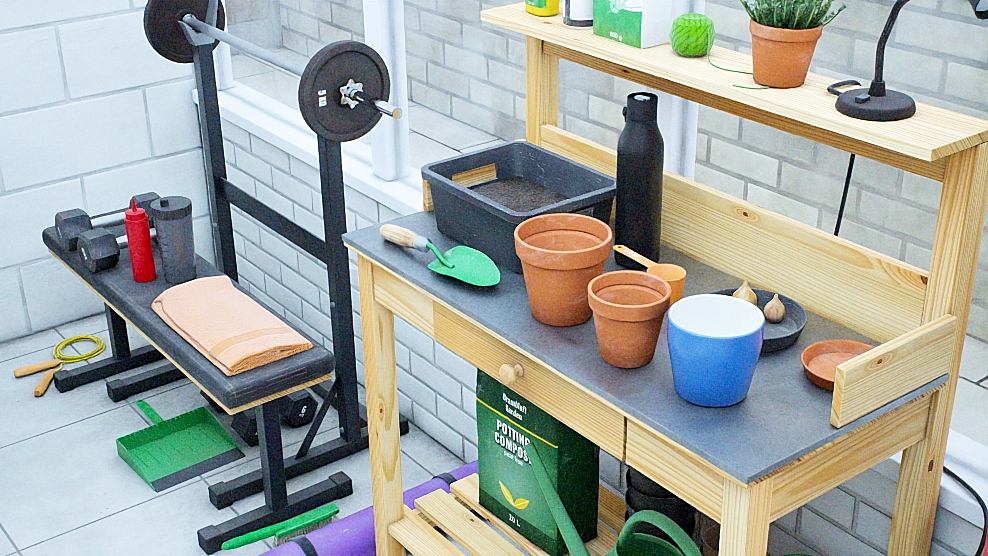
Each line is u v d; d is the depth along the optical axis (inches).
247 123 141.36
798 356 73.44
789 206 162.30
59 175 145.32
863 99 67.82
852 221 154.88
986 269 141.66
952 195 68.10
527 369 77.55
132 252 120.85
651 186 81.82
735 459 64.07
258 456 125.98
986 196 68.17
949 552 78.47
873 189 151.03
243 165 146.72
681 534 79.28
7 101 138.95
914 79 142.27
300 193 136.88
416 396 128.39
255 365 106.75
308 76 104.47
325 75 105.66
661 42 81.49
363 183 123.84
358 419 124.69
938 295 70.60
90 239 122.78
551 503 89.75
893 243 150.78
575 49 83.25
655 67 77.68
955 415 130.77
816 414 67.77
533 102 95.25
